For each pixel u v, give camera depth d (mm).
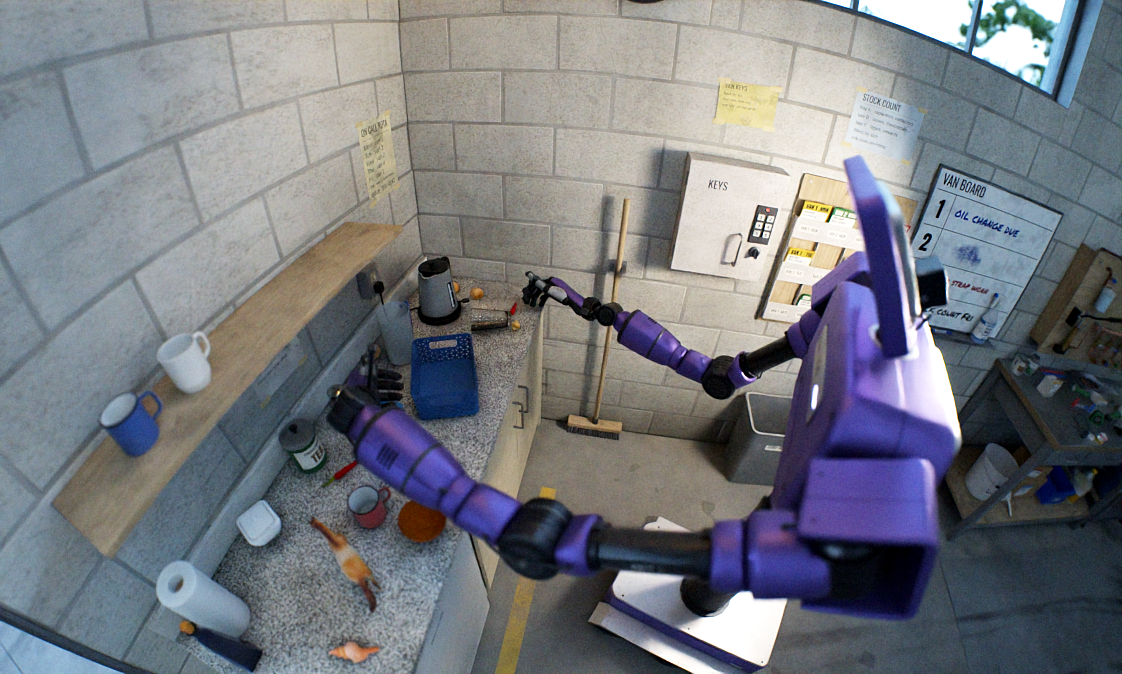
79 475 457
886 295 452
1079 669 802
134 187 548
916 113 1077
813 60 1094
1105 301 986
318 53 948
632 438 2299
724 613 1282
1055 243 1114
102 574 484
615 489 2035
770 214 1353
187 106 616
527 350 1537
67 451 449
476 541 1226
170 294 675
